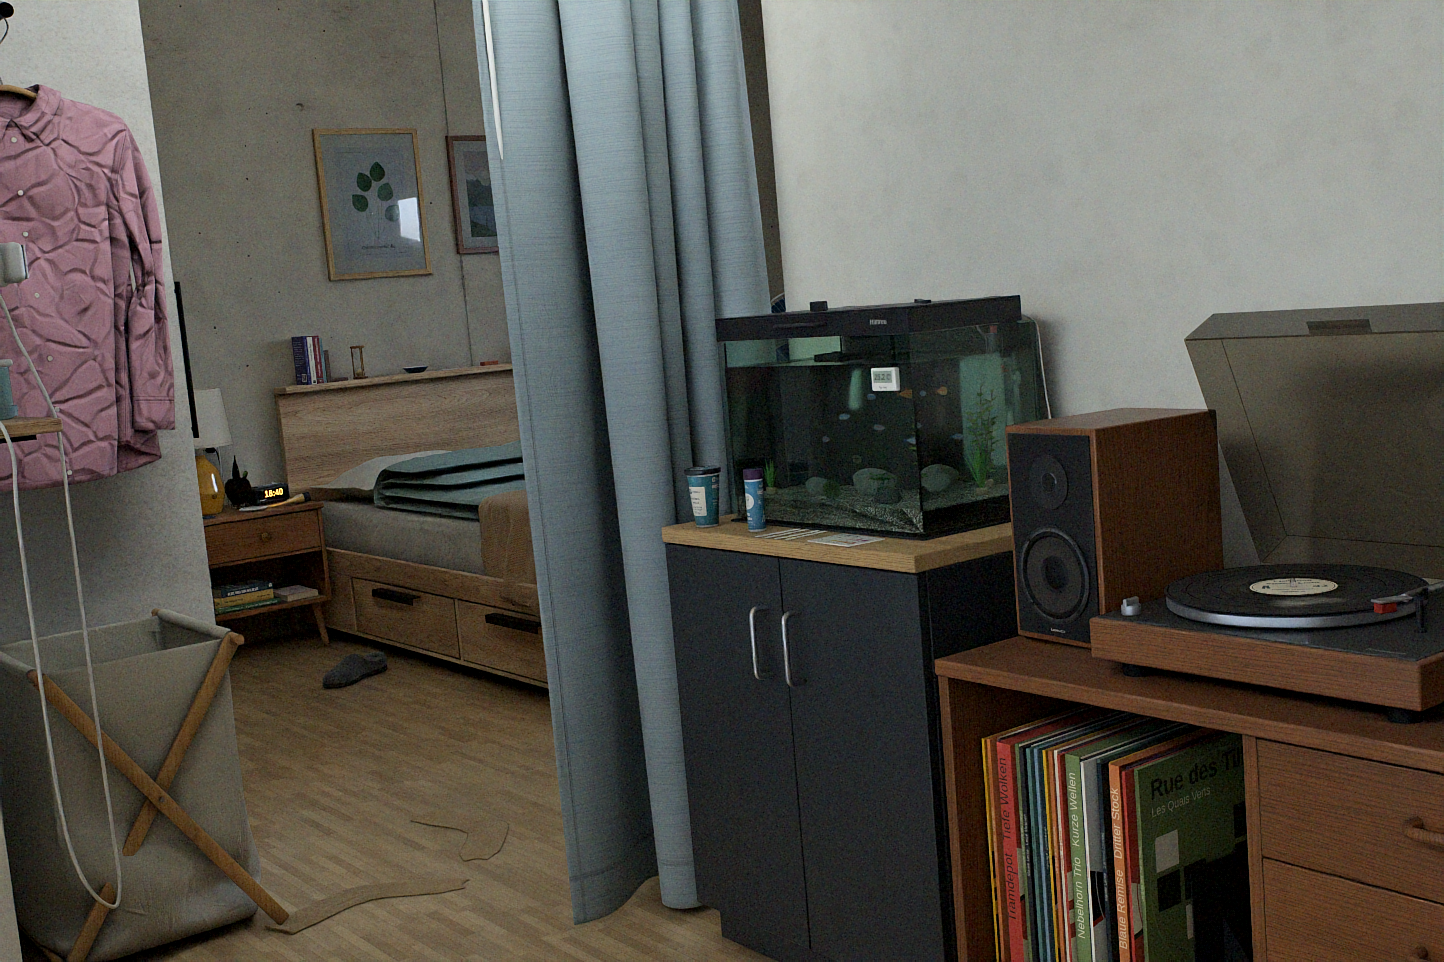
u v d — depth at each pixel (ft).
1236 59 7.315
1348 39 6.872
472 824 11.764
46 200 10.030
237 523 18.027
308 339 19.352
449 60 20.767
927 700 7.486
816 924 8.391
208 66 18.912
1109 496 6.782
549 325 9.299
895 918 7.873
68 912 9.647
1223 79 7.383
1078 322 8.255
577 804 9.580
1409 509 6.948
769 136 23.953
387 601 17.714
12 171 9.901
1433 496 6.852
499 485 17.319
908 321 7.649
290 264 19.614
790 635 8.226
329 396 19.796
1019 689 6.642
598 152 9.269
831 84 9.487
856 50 9.279
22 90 9.919
